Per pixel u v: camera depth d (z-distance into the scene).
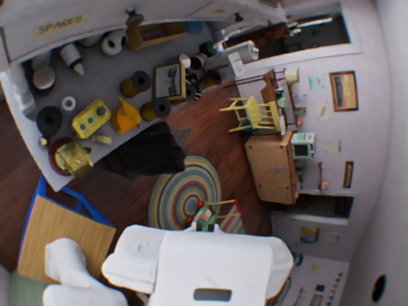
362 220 2.494
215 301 0.075
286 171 2.751
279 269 0.134
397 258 0.749
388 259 0.958
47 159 0.457
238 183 2.997
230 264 0.081
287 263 0.140
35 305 0.447
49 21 0.124
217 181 2.570
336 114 2.144
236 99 2.707
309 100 2.343
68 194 1.210
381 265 1.090
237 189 2.977
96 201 1.384
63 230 0.561
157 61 0.766
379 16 0.933
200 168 2.315
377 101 1.573
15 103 0.367
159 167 0.964
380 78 1.392
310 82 2.187
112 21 0.221
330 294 2.695
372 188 2.131
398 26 0.615
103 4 0.159
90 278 0.400
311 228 3.570
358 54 1.475
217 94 2.590
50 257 0.468
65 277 0.371
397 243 0.875
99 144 0.593
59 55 0.460
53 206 0.543
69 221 0.585
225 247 0.085
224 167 2.696
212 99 2.504
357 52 1.460
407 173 0.980
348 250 3.032
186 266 0.082
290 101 2.563
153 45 0.745
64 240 0.547
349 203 3.776
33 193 0.993
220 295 0.076
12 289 0.535
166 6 0.253
